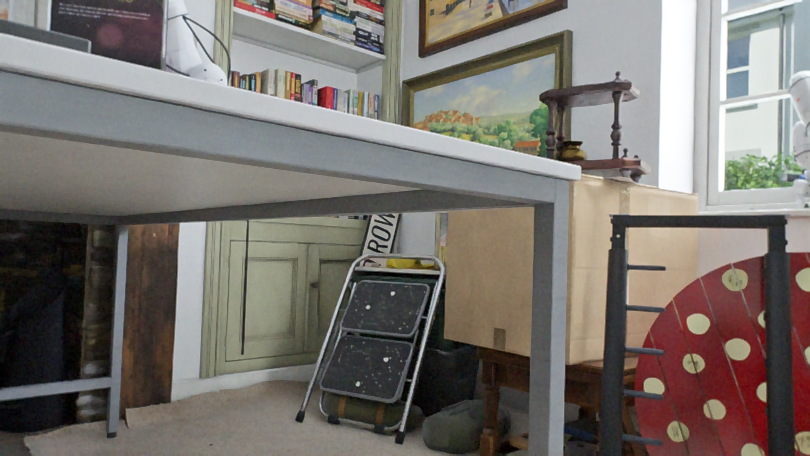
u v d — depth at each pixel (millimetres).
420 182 567
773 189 2185
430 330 2304
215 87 418
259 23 2834
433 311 2336
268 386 2734
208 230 2574
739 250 1976
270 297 2826
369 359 2348
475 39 2935
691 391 1466
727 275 1455
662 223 1495
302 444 2082
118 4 701
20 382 2123
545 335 721
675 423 1475
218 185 943
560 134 2220
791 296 1391
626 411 1528
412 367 2498
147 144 397
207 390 2576
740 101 2288
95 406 2243
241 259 2712
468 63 2903
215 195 1127
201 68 1432
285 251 2866
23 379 2125
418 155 565
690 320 1482
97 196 1247
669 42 2252
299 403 2635
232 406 2548
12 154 679
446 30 3088
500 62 2766
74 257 2673
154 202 1367
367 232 3128
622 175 1960
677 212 1858
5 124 344
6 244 2563
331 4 3045
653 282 1774
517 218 1710
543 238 730
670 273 1831
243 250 2719
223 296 2654
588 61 2448
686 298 1492
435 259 2470
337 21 3100
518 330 1687
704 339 1464
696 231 1928
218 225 2614
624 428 1536
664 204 1811
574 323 1548
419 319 2348
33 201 1472
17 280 2587
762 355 1406
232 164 699
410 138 544
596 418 2328
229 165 709
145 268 2298
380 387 2244
